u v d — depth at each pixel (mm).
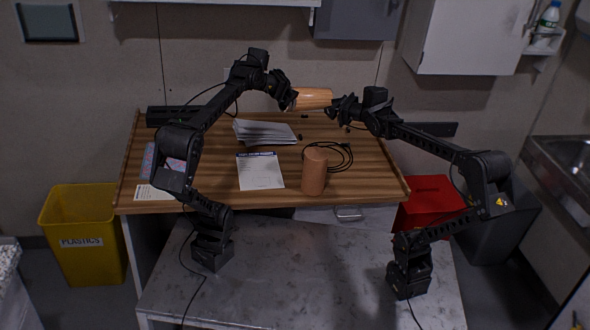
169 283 1257
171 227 2247
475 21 1629
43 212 1808
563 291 2044
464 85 2012
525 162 1748
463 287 2227
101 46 1643
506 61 1756
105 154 1927
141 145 1651
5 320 1015
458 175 2353
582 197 1464
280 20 1697
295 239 1437
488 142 2245
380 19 1648
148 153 1610
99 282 2027
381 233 1493
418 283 1256
